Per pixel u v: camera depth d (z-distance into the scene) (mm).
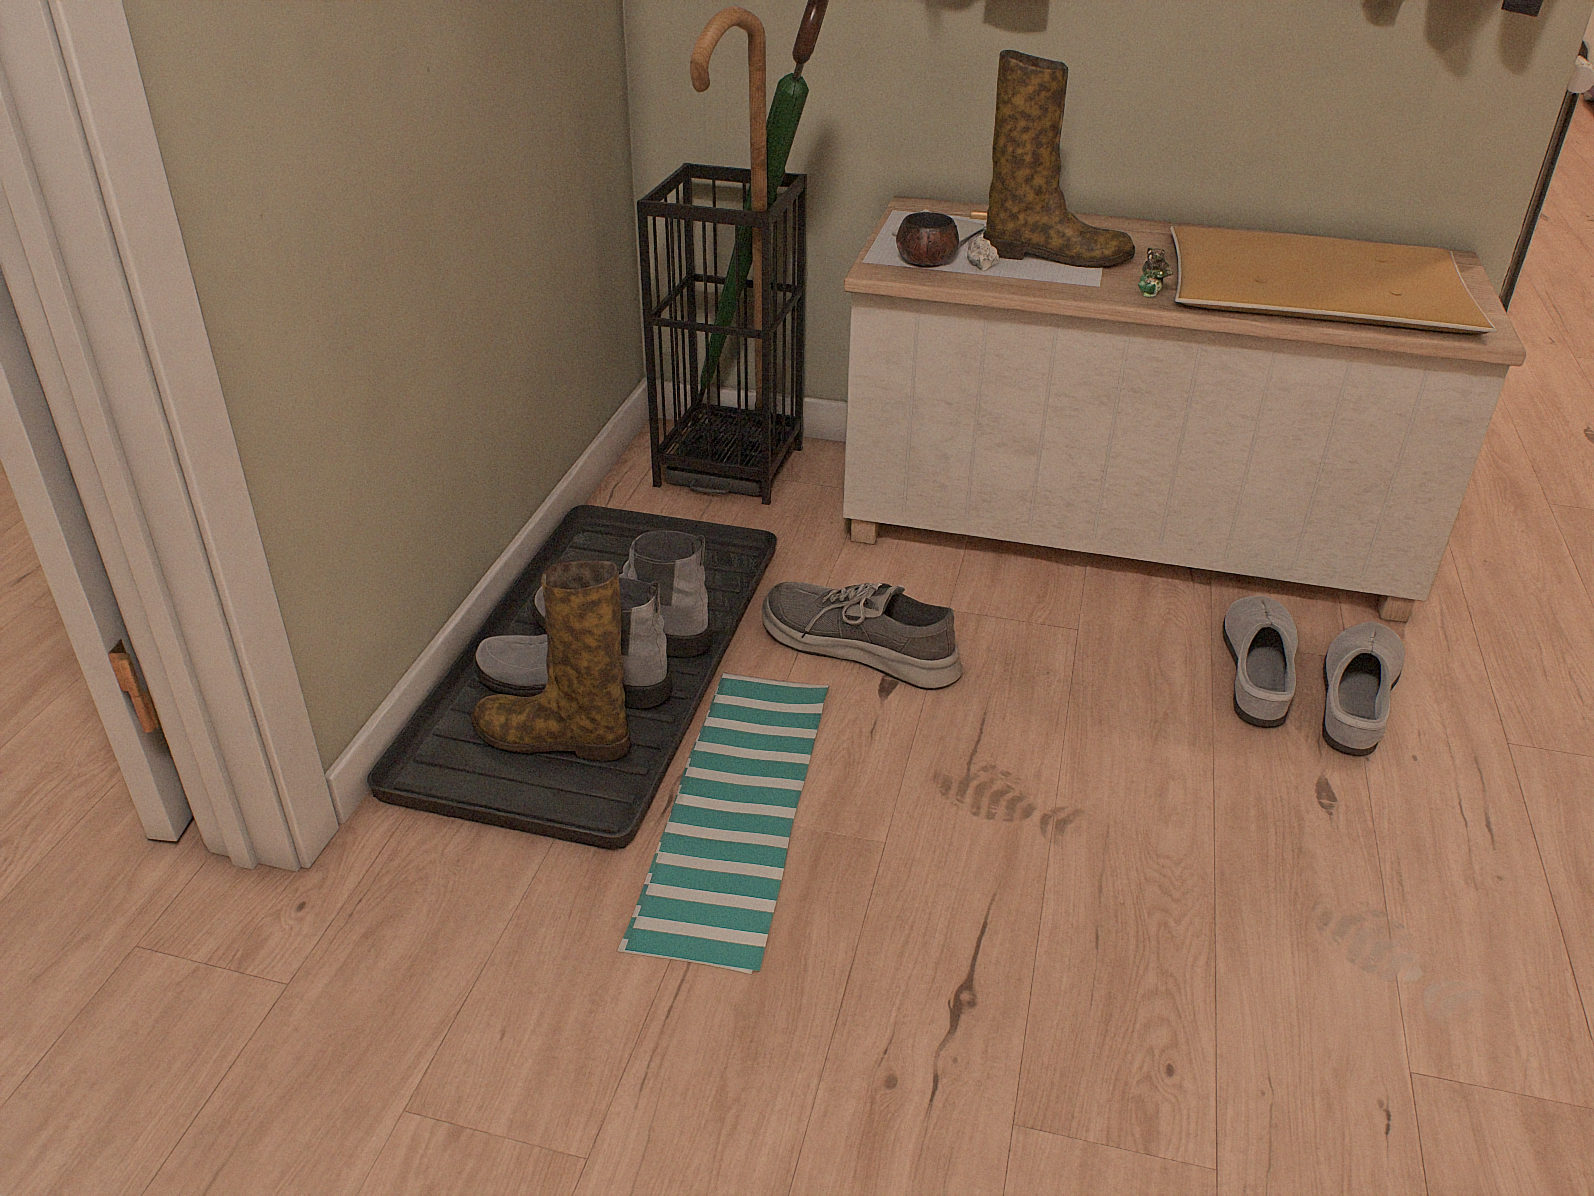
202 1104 1252
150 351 1127
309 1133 1228
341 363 1431
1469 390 1691
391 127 1453
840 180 2112
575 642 1540
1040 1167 1205
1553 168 2090
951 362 1861
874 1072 1289
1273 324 1682
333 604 1492
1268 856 1531
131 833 1550
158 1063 1289
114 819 1569
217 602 1282
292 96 1271
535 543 2009
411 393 1591
